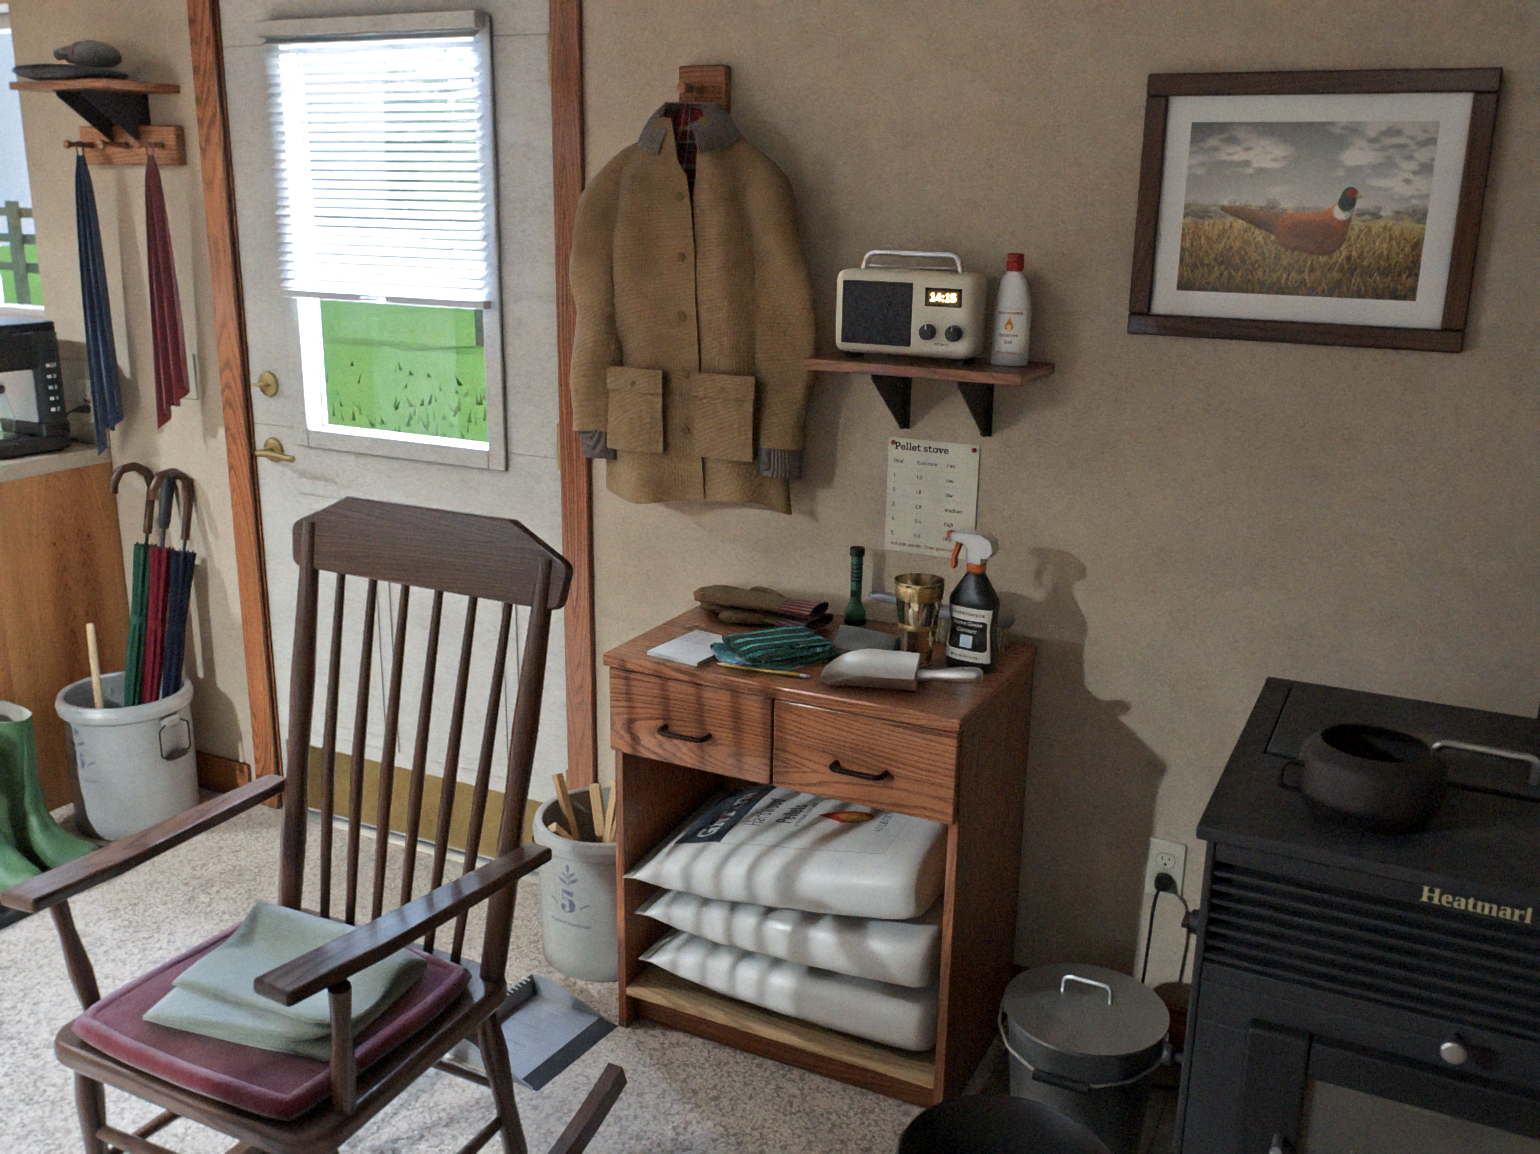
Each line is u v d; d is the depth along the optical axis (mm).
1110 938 2664
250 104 3141
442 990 1990
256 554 3445
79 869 1910
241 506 3424
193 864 3329
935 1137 2055
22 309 3837
